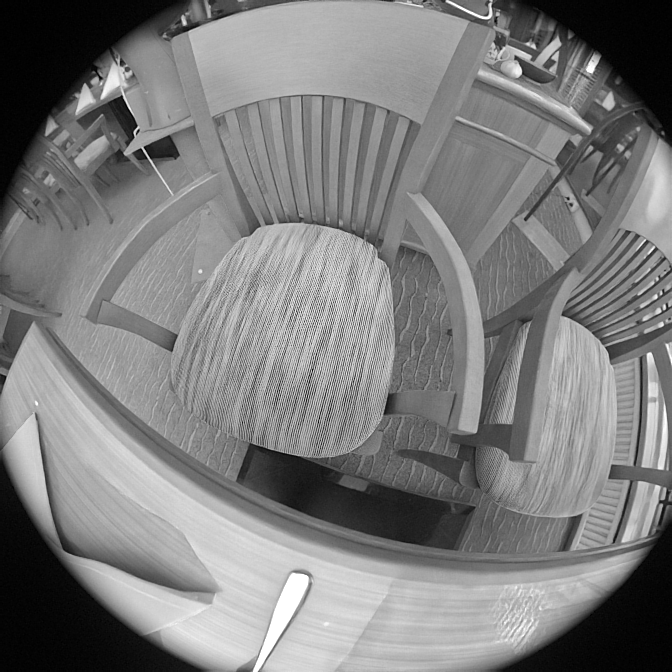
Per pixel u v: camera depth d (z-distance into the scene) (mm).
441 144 272
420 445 811
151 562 93
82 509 96
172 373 402
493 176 554
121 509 104
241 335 419
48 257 1101
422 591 99
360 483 721
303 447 369
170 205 332
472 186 618
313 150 370
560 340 433
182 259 1046
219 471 754
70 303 960
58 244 1142
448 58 174
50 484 95
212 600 84
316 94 276
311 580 100
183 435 788
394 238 440
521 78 329
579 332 444
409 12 142
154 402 821
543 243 1133
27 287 1007
